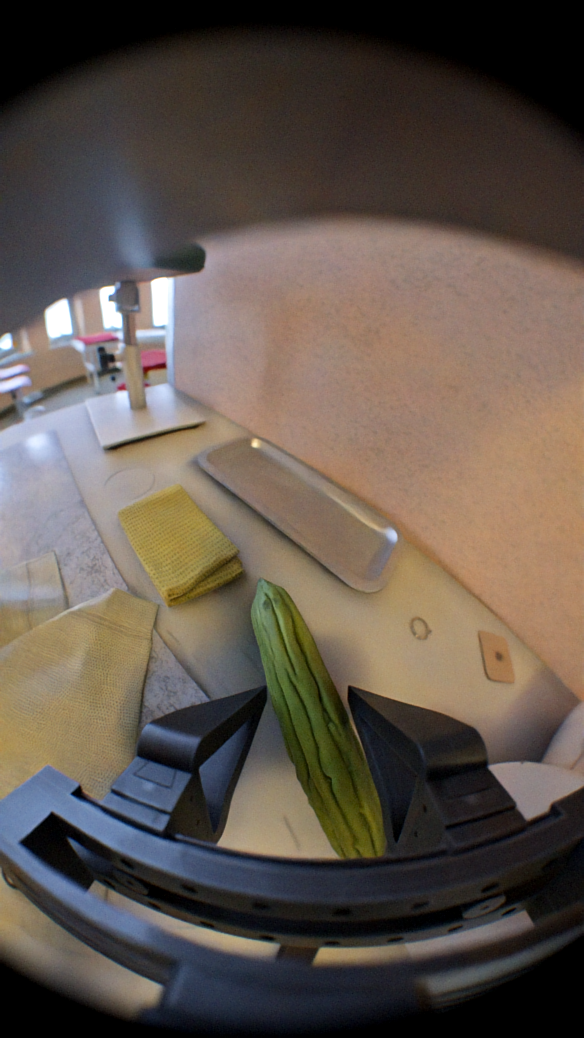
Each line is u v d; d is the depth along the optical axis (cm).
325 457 26.9
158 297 271.9
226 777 6.3
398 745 5.0
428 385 15.5
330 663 14.0
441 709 12.4
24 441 21.8
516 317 8.5
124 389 244.2
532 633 16.6
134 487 20.7
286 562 18.7
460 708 12.5
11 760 5.5
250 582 16.9
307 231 13.2
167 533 16.7
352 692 10.0
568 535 11.8
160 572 14.2
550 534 13.0
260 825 7.3
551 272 5.3
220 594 15.7
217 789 5.8
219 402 34.8
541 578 14.6
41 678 8.3
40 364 188.4
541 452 11.5
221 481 21.5
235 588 16.3
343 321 17.0
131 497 19.8
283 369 24.2
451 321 11.6
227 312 24.3
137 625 12.5
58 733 7.2
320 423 24.9
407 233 9.4
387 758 6.4
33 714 7.0
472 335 11.2
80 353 231.5
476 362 12.1
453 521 19.5
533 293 6.9
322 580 18.2
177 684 11.2
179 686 11.1
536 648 16.6
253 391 29.0
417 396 16.6
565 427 9.5
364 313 15.5
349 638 15.3
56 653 9.5
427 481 19.7
